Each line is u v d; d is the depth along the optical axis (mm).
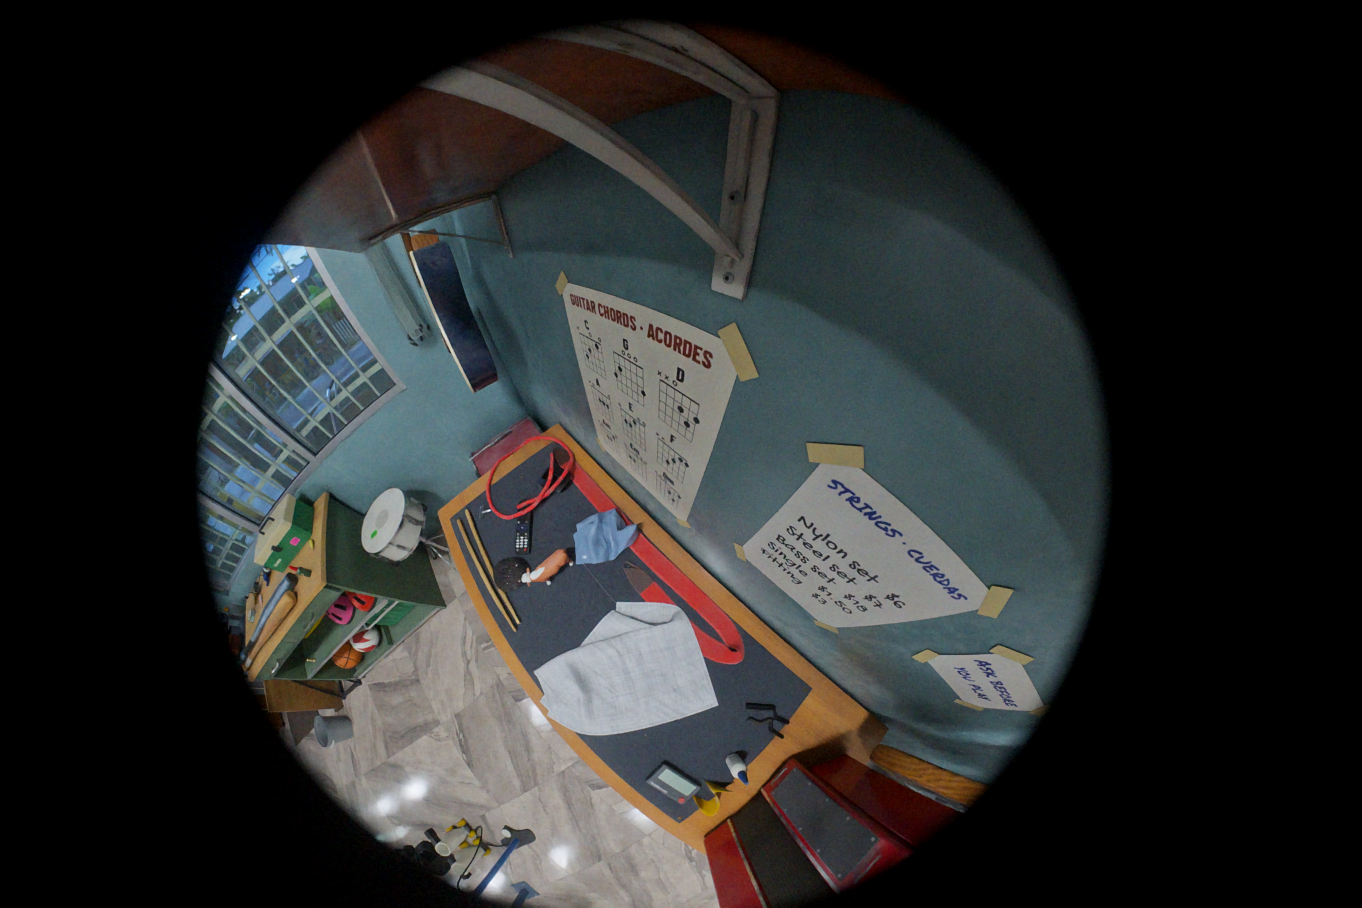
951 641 119
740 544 371
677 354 222
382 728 581
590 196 145
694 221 85
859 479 151
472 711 818
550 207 183
